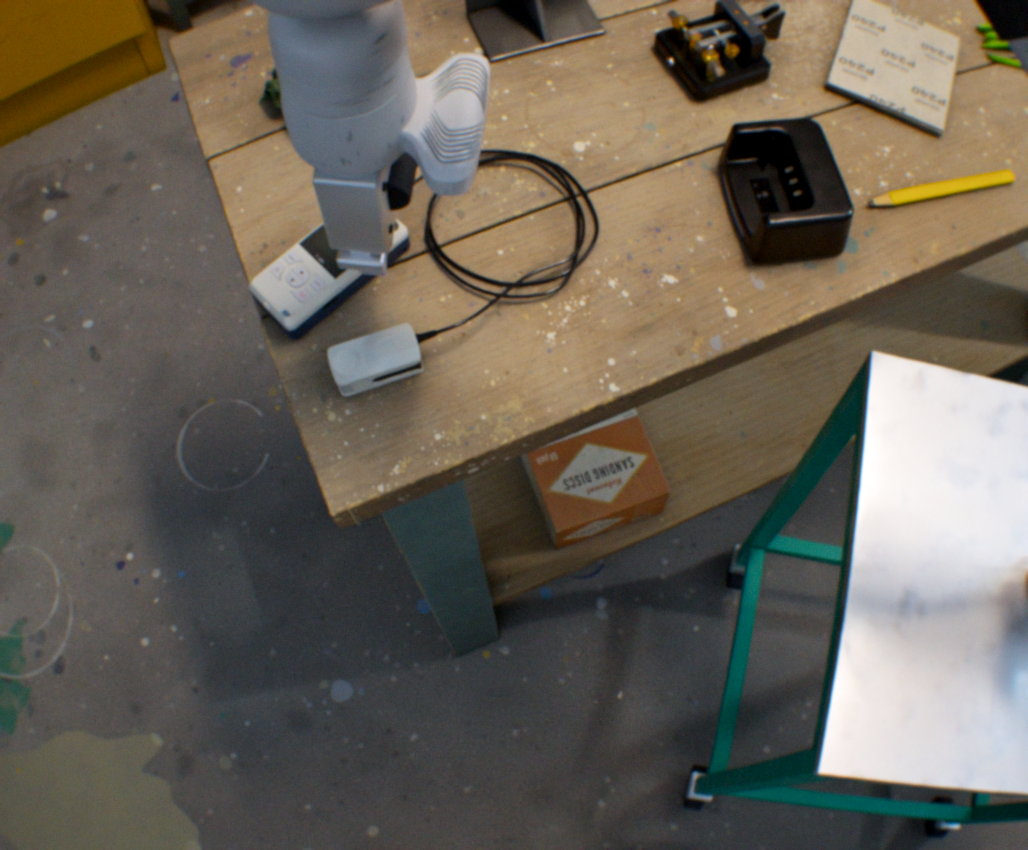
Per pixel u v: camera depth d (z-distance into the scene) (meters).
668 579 1.589
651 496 1.317
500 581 1.375
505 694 1.532
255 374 1.750
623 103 0.831
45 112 1.973
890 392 0.853
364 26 0.448
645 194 0.796
